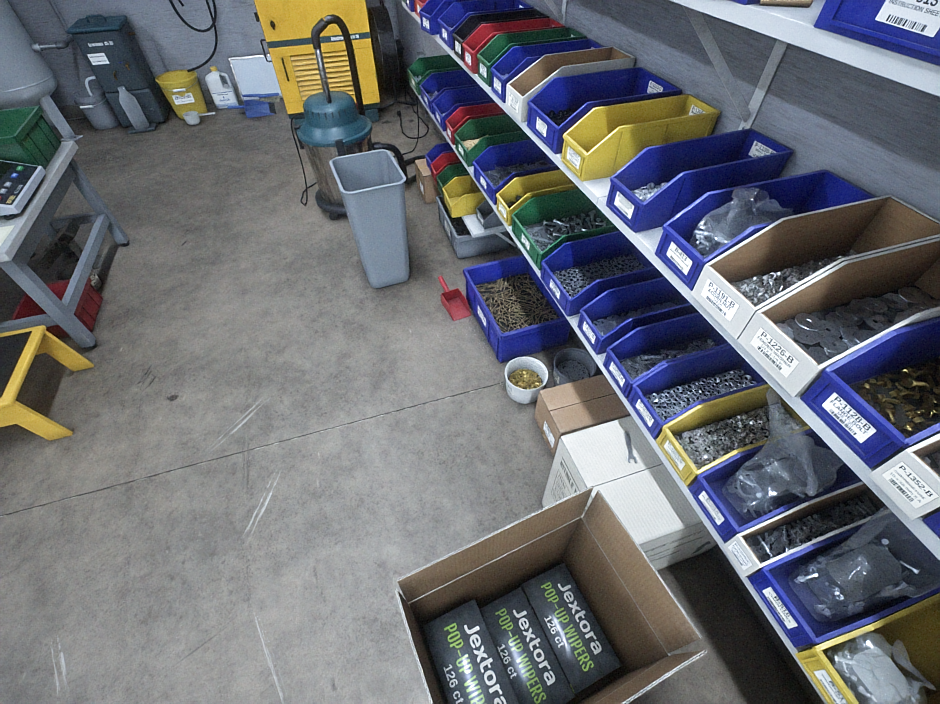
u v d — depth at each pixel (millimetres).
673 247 702
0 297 2038
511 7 1622
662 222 797
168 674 1094
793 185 729
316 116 2063
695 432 872
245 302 1996
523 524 818
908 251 575
